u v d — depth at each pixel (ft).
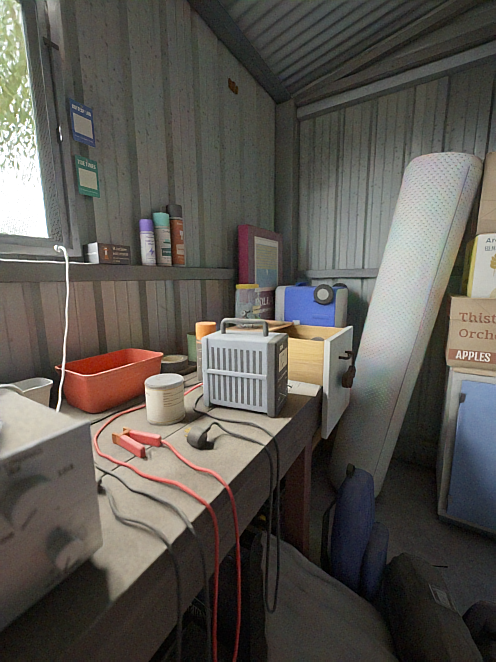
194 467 1.685
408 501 5.215
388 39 5.433
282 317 5.724
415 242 4.087
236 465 1.746
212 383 2.498
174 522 1.342
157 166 3.823
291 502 3.308
